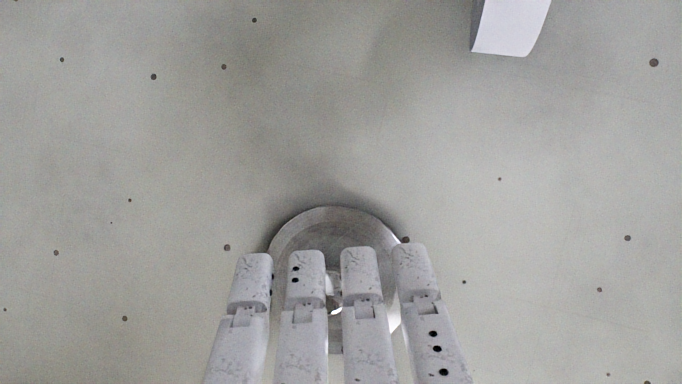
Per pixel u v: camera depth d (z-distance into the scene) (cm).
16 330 26.2
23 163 25.4
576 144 21.4
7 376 26.4
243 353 15.1
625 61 20.9
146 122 24.2
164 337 24.9
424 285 17.6
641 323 21.5
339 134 22.9
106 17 24.2
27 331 26.1
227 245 24.1
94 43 24.3
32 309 25.9
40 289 25.8
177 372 25.0
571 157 21.5
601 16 20.9
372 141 22.7
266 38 23.1
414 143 22.4
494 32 16.7
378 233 22.3
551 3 21.1
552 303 22.0
